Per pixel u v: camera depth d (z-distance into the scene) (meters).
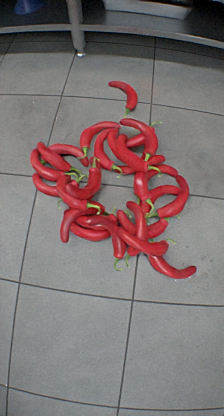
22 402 0.504
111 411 0.504
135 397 0.517
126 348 0.556
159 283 0.605
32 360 0.541
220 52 0.851
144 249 0.547
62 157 0.702
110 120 0.740
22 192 0.671
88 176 0.626
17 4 0.685
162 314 0.582
